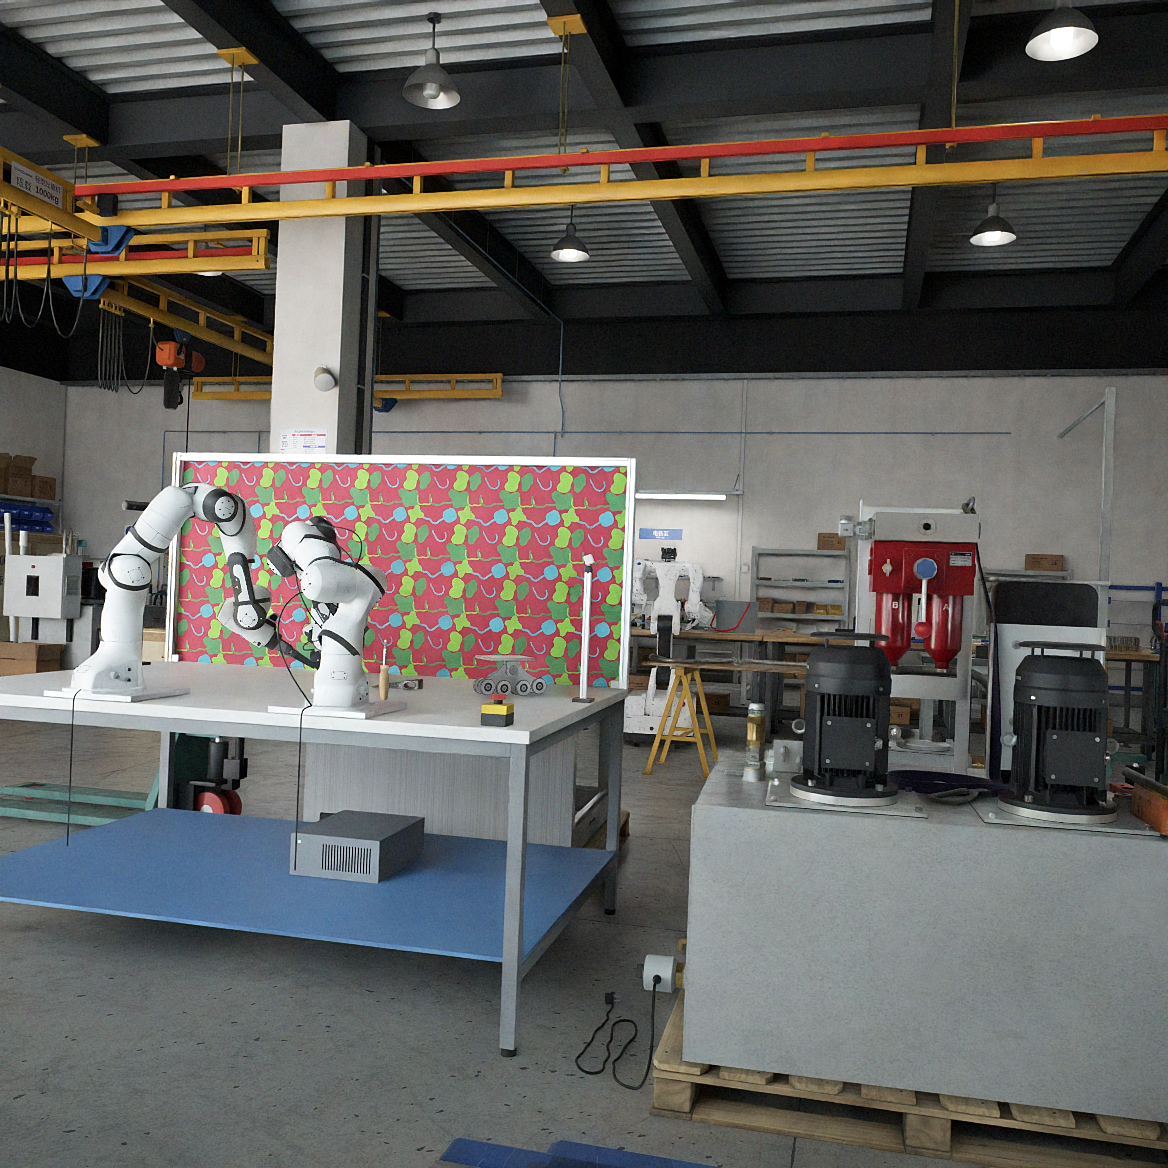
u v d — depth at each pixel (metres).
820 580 13.779
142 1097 2.421
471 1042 2.779
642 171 9.227
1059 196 10.664
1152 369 12.684
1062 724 2.386
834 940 2.379
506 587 4.064
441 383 15.118
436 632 4.125
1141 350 12.881
